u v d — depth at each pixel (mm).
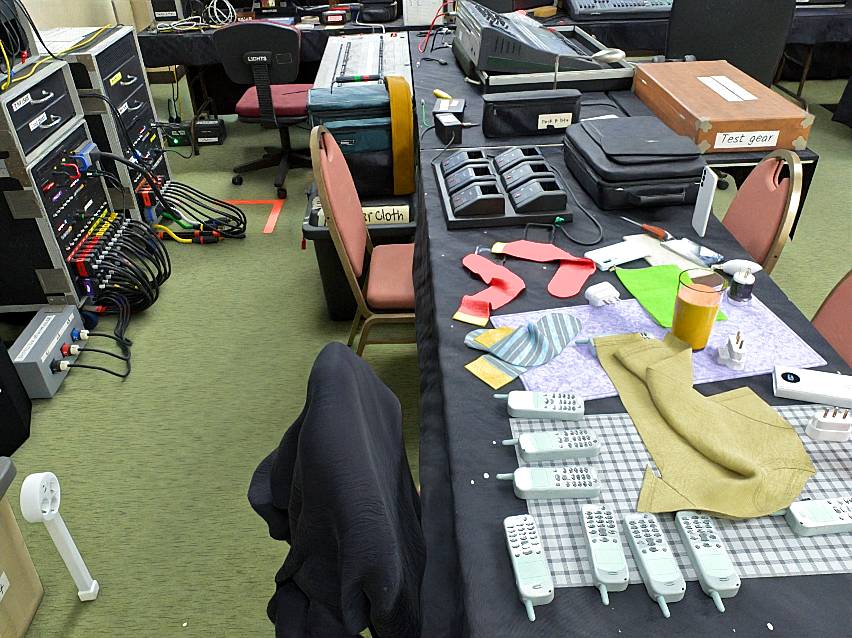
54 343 2436
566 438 1124
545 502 1046
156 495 2041
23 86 2312
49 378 2393
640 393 1243
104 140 2886
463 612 1109
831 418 1125
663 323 1413
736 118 2140
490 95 2321
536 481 1050
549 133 2375
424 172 2127
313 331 2721
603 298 1441
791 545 971
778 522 1004
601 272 1607
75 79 2740
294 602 1077
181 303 2918
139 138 3112
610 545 951
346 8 4063
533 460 1111
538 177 1896
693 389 1208
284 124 3715
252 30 3291
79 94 2718
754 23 3190
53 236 2456
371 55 3384
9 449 2179
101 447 2214
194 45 3907
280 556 1852
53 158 2485
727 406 1208
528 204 1799
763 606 896
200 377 2499
